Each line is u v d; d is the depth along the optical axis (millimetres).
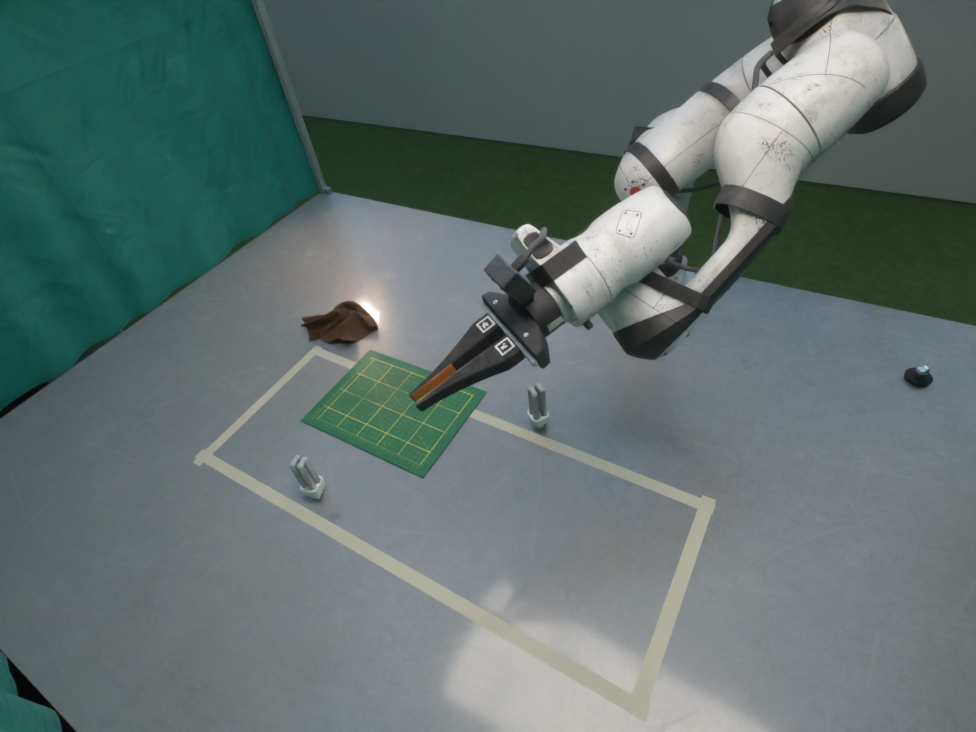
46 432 1164
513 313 630
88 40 1163
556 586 808
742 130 629
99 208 1267
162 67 1310
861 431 929
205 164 1472
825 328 1105
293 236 1620
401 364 1175
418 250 1486
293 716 729
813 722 657
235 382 1203
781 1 664
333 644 788
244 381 1202
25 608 885
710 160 898
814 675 691
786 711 668
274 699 746
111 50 1205
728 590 775
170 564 909
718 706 680
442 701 720
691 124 871
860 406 964
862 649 704
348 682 750
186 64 1341
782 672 697
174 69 1328
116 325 1378
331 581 855
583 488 916
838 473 880
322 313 1340
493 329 640
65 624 858
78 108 1189
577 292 601
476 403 1072
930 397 960
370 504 944
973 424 912
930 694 663
